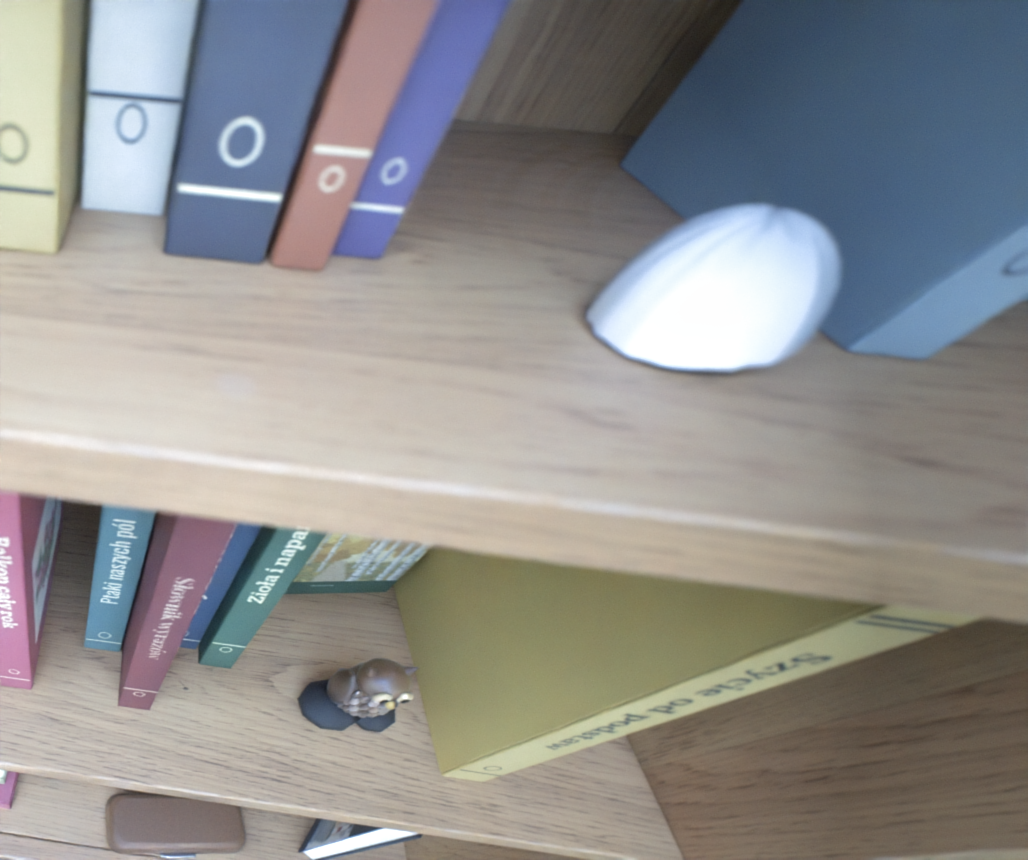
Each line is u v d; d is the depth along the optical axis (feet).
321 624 1.422
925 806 0.831
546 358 0.458
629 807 1.187
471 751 1.125
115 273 0.510
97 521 1.594
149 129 0.527
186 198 0.491
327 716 1.213
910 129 0.463
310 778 1.191
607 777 1.223
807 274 0.406
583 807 1.182
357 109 0.424
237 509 0.406
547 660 0.972
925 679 0.847
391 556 1.337
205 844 1.906
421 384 0.428
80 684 1.294
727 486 0.374
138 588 1.122
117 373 0.419
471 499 0.367
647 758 1.235
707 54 0.645
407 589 1.435
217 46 0.406
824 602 0.617
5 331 0.445
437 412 0.408
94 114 0.522
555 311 0.504
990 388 0.461
